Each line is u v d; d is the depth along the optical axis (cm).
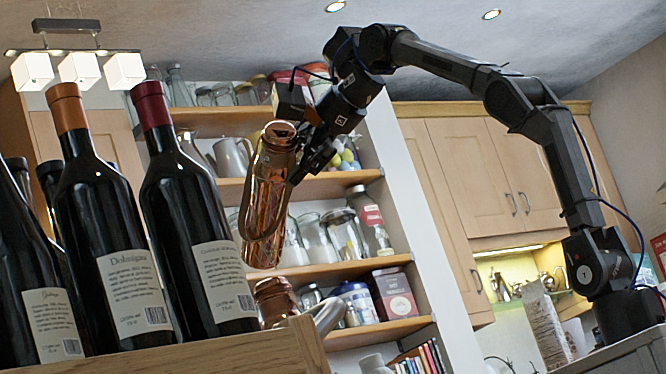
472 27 556.4
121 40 458.4
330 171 524.1
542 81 196.7
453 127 605.3
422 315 517.0
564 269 642.3
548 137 189.1
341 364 502.8
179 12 452.9
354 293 495.8
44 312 110.2
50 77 312.8
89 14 431.5
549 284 633.7
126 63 329.3
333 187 520.1
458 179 592.6
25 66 310.0
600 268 181.9
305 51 522.8
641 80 657.2
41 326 109.6
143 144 486.8
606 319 182.6
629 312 181.4
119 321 116.1
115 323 116.1
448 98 635.0
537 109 188.7
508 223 601.8
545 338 379.0
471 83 198.7
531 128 190.1
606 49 641.5
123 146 469.0
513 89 191.1
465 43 571.9
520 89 192.2
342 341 486.8
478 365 516.5
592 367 160.9
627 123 665.0
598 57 649.3
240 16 472.3
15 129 452.7
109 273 117.2
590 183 188.5
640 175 661.2
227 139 492.5
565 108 191.8
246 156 516.1
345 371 502.6
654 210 656.3
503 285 615.2
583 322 661.1
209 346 116.8
